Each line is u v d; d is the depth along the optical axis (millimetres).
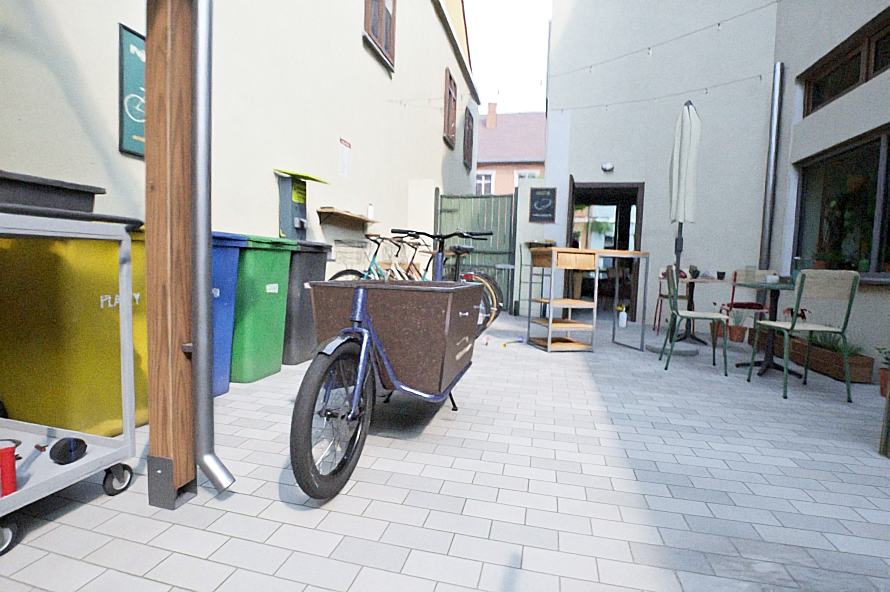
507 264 7174
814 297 2776
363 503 1443
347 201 5214
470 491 1545
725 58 5555
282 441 1909
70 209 1258
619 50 6530
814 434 2185
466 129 11788
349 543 1233
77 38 2145
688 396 2807
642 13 6421
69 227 1201
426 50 8026
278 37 3742
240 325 2703
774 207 4959
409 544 1239
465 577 1114
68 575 1052
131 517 1306
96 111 2266
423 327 1726
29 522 1251
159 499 1361
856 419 2430
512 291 7160
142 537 1215
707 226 5793
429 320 1716
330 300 1804
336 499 1461
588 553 1223
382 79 6060
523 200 7005
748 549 1252
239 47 3284
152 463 1358
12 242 1646
